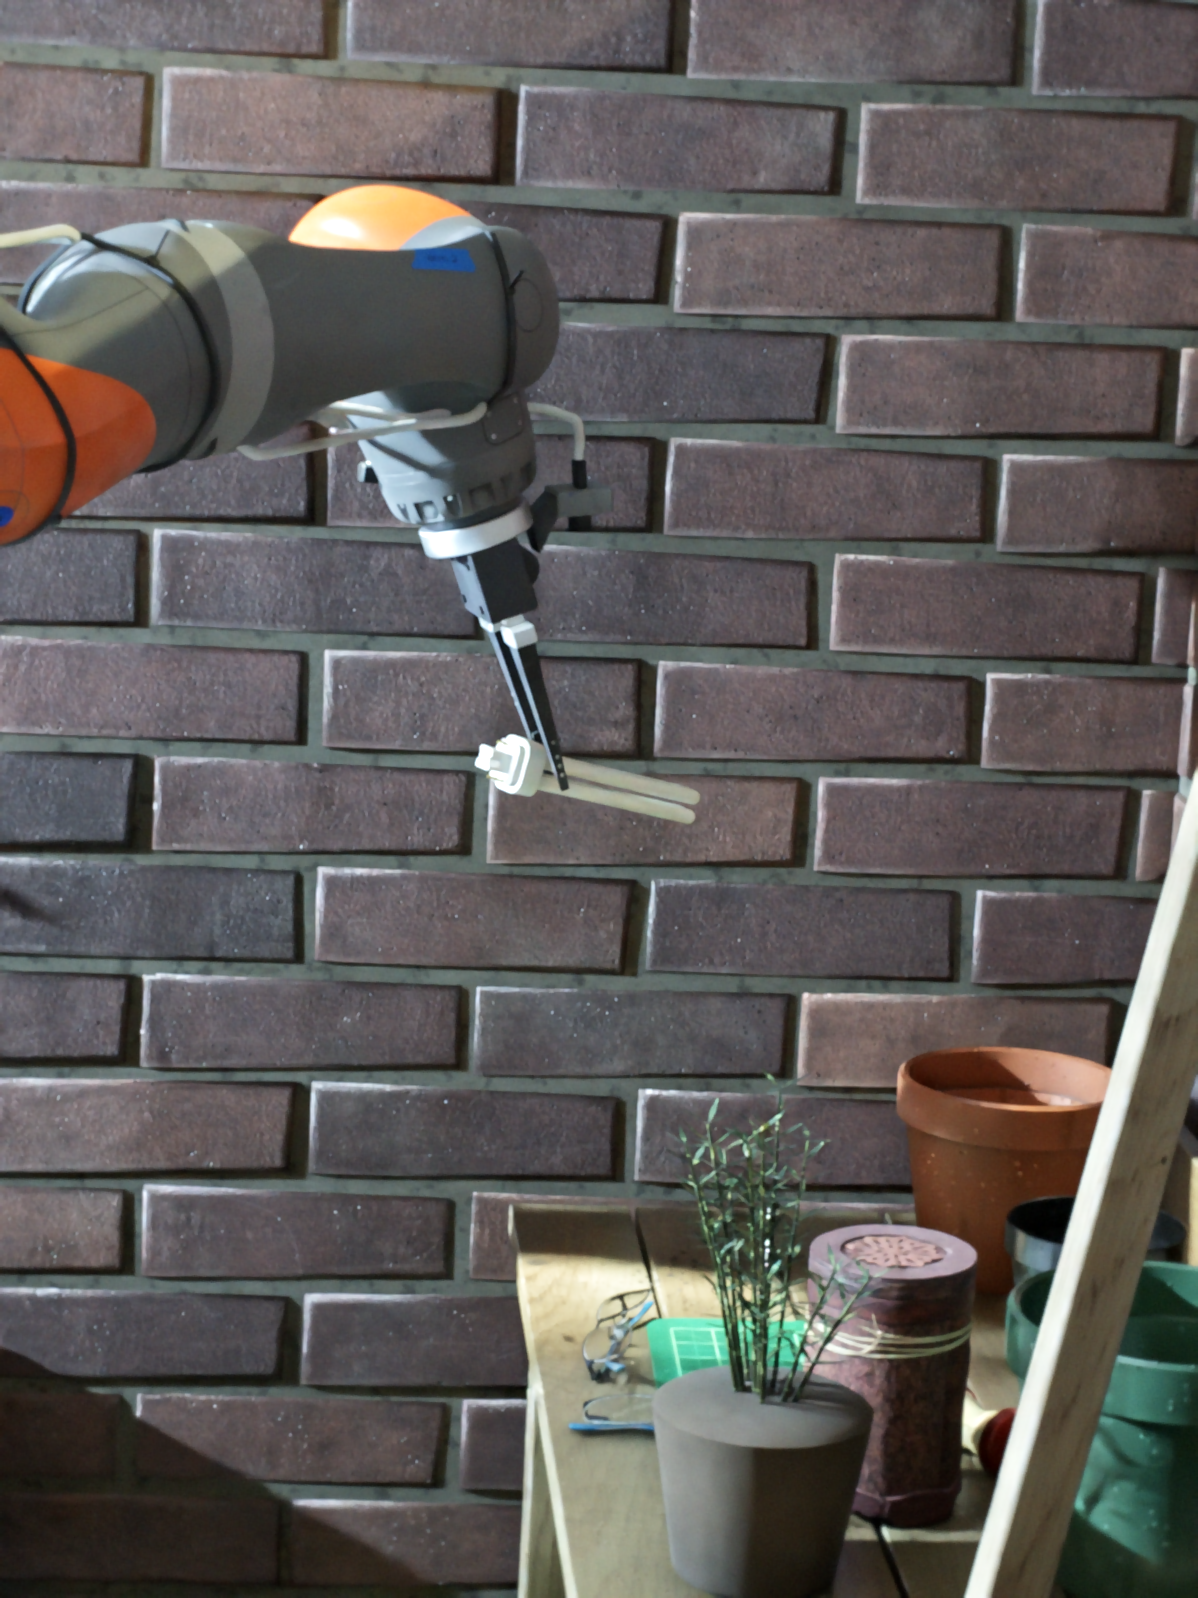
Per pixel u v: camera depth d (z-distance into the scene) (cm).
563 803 244.6
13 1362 249.4
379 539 240.4
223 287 203.5
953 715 245.3
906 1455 193.8
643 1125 249.3
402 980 246.4
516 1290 251.4
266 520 239.4
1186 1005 166.5
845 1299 182.9
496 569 225.1
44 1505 251.6
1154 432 242.4
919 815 246.5
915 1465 194.1
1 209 234.0
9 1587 253.0
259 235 208.6
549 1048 248.0
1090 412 241.8
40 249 234.7
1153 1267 195.9
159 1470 252.0
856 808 246.0
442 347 212.6
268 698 241.8
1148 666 245.9
